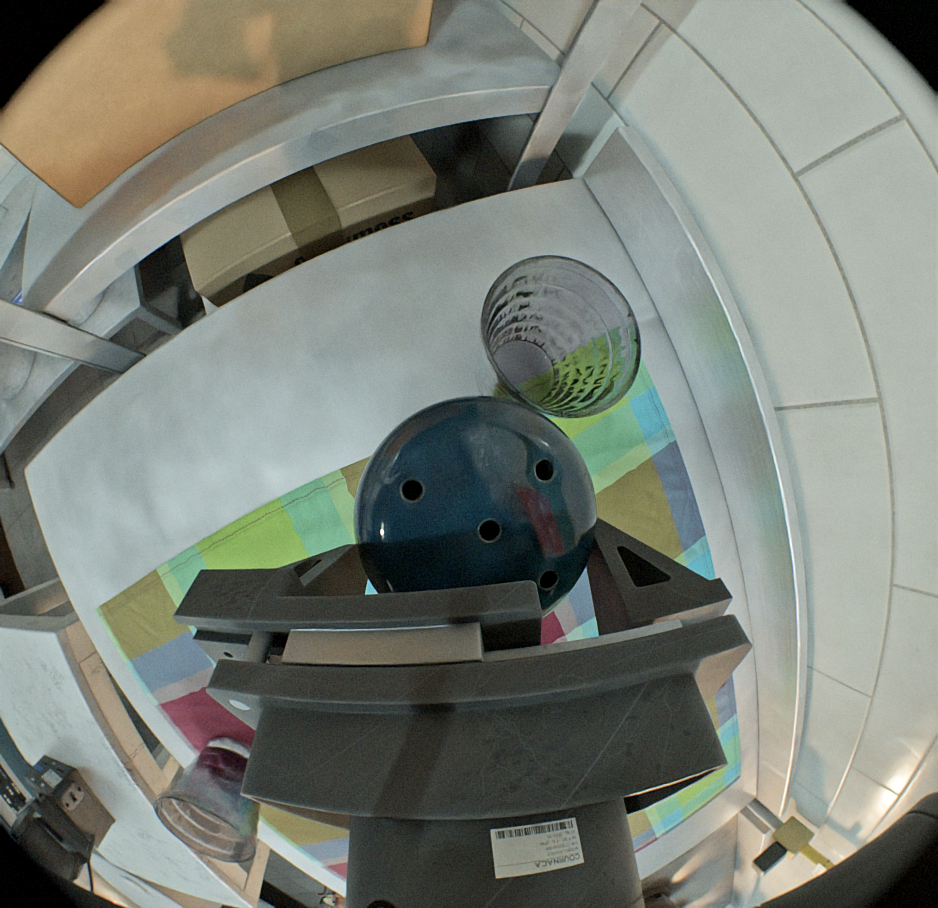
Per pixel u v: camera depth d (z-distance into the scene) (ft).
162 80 0.260
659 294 0.851
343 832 0.785
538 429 0.349
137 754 0.701
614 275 0.873
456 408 0.341
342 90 0.480
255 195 0.892
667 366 0.910
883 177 0.239
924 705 0.360
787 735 0.897
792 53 0.206
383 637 0.214
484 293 0.813
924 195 0.174
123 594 0.663
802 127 0.325
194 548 0.706
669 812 1.028
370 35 0.417
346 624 0.218
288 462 0.749
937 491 0.371
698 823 1.094
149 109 0.303
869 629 0.609
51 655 0.555
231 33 0.255
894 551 0.512
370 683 0.179
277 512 0.744
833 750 0.747
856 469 0.588
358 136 0.546
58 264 0.379
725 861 1.406
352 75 0.479
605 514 0.883
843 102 0.203
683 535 0.933
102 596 0.651
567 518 0.352
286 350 0.738
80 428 0.628
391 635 0.215
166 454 0.690
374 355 0.775
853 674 0.673
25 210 0.762
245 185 0.519
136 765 0.667
